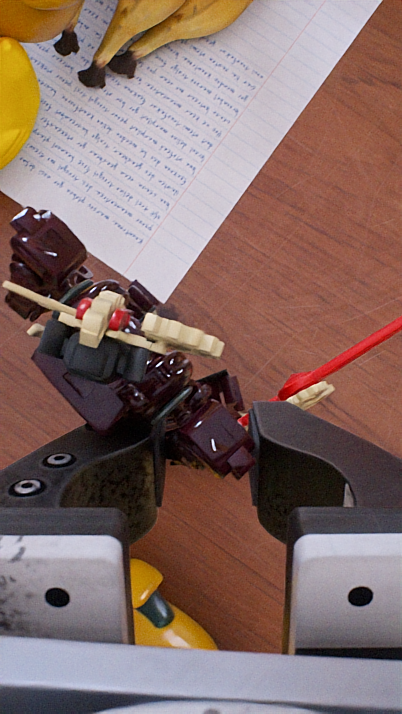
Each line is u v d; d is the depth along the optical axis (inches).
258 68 11.20
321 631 2.70
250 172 10.99
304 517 2.85
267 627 10.22
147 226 10.81
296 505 4.59
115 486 4.54
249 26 11.28
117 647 2.09
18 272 4.70
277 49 11.26
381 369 10.75
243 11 10.84
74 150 10.89
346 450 4.42
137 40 10.63
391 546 2.62
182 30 10.58
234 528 10.36
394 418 10.67
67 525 2.82
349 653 2.70
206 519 10.35
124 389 4.34
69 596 2.66
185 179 10.92
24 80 9.05
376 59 11.34
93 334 3.50
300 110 11.15
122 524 2.87
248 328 10.71
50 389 10.46
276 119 11.12
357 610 2.66
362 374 10.72
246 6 10.70
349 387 10.69
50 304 3.85
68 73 11.03
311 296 10.82
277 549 10.36
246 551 10.33
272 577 10.31
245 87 11.15
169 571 10.24
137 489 4.72
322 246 10.92
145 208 10.84
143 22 10.05
